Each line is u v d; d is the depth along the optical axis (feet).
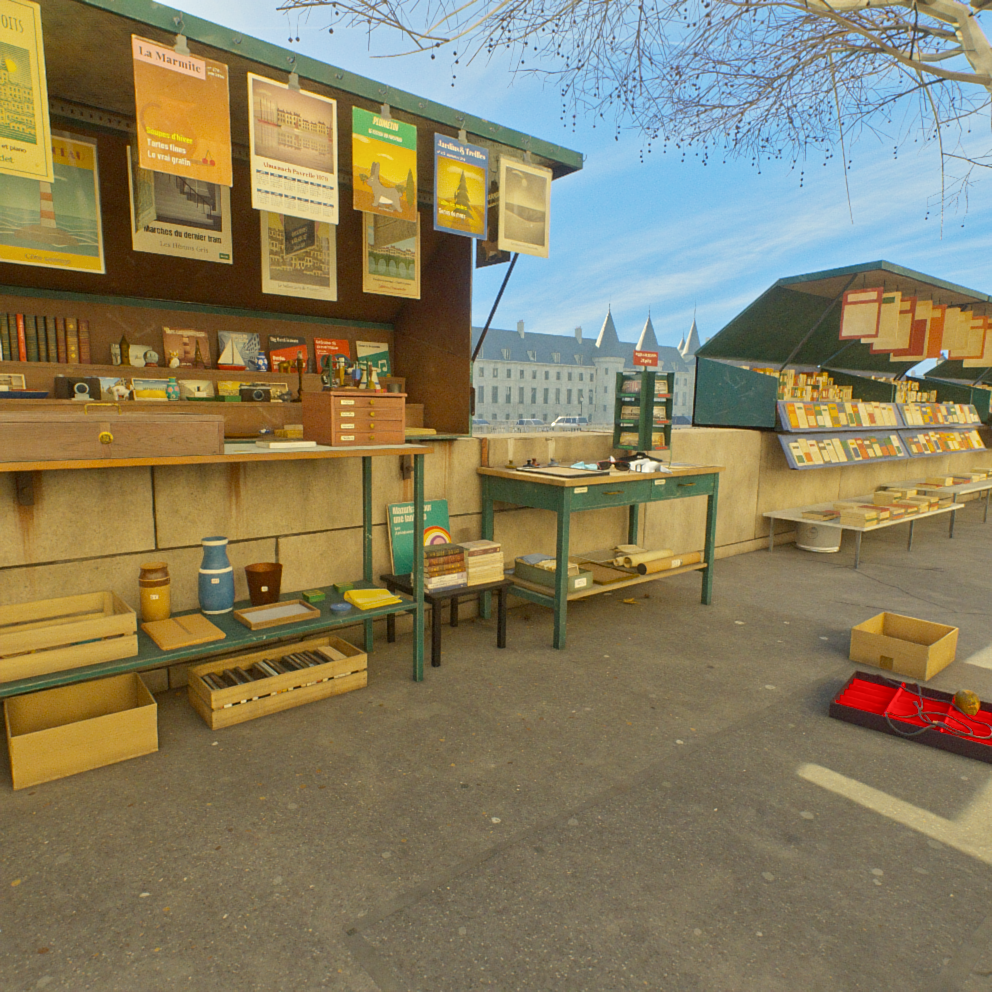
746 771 6.668
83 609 7.121
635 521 13.230
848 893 5.053
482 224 7.350
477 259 8.772
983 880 5.236
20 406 7.623
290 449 7.414
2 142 4.738
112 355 8.996
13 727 6.918
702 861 5.356
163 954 4.394
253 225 8.891
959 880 5.227
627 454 13.247
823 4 12.673
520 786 6.326
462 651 9.651
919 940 4.636
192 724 7.403
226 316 9.910
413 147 6.721
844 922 4.773
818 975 4.331
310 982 4.199
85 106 6.902
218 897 4.886
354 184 6.379
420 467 8.217
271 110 5.827
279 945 4.473
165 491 8.008
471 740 7.153
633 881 5.117
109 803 5.975
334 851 5.387
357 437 8.072
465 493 10.832
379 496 9.840
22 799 6.023
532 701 8.100
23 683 5.949
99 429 6.014
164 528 8.047
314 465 9.146
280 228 8.239
